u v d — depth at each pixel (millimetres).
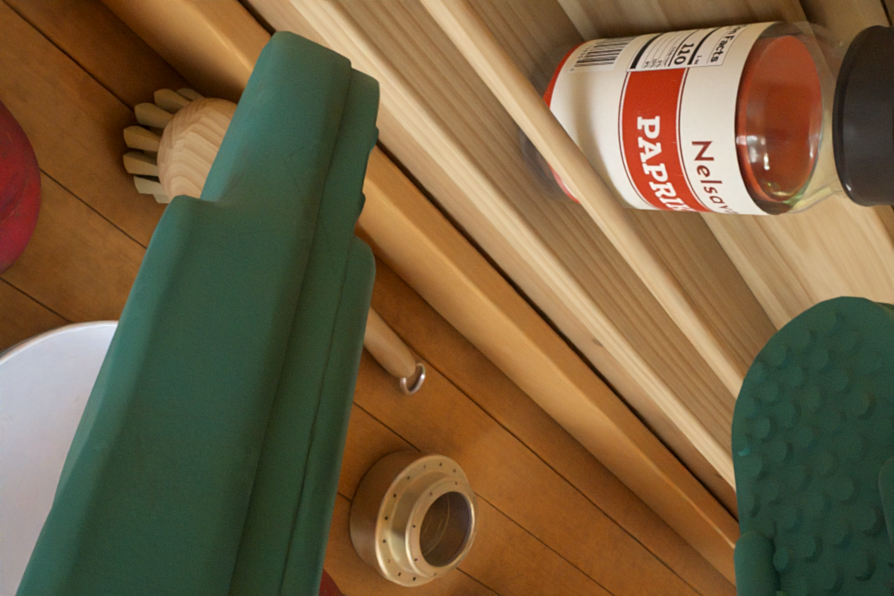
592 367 564
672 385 334
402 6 230
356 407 505
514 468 602
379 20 226
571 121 247
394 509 494
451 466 522
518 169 266
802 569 105
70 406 383
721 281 350
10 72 365
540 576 633
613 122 238
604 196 243
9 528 369
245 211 71
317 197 76
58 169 382
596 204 244
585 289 293
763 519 113
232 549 57
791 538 108
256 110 80
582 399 556
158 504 57
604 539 681
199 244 68
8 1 363
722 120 217
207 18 360
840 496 102
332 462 65
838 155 204
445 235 460
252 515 60
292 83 82
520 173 266
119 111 397
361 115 84
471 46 207
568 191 261
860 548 98
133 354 61
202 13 359
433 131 244
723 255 349
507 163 262
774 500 112
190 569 55
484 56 209
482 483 582
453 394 556
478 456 577
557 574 646
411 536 487
